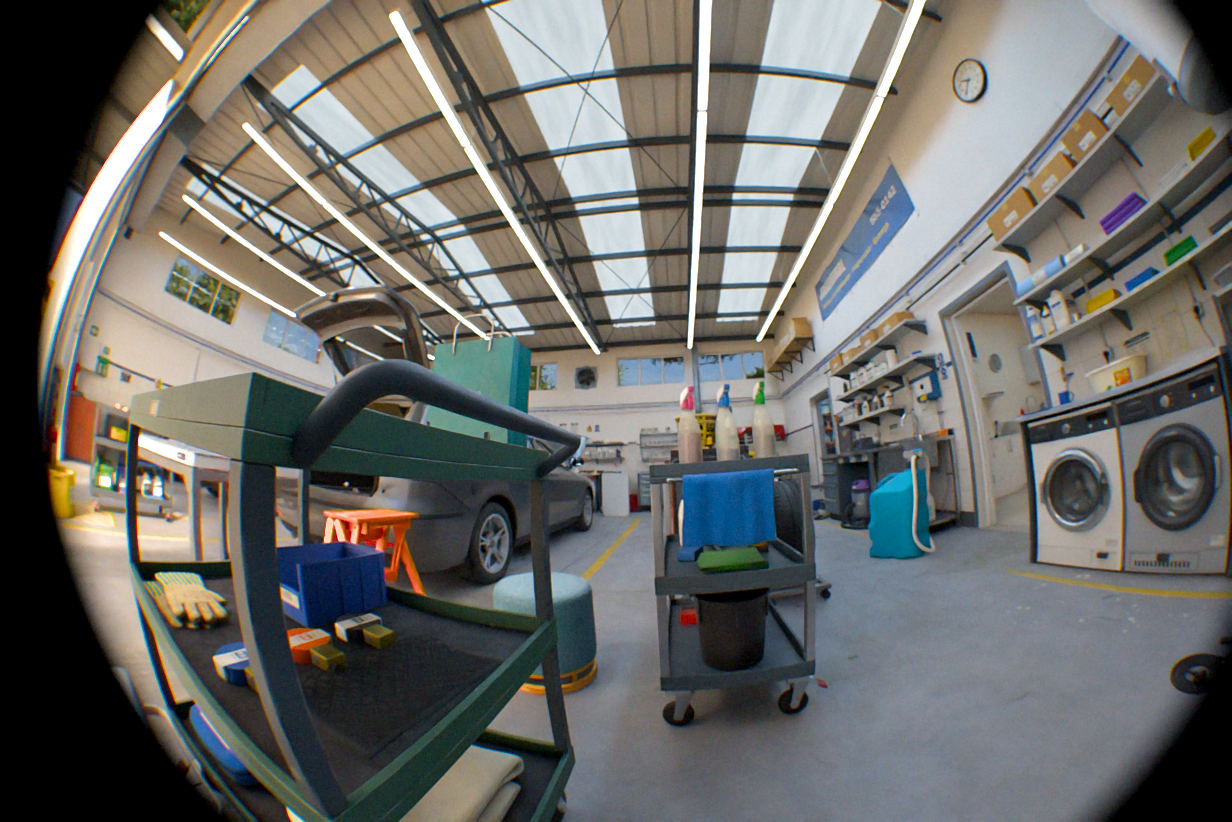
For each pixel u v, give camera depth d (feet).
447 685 0.984
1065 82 2.523
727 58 8.513
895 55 5.586
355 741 0.440
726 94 10.085
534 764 1.313
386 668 0.968
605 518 20.616
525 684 2.933
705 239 19.266
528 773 1.212
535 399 28.797
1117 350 3.150
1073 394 4.358
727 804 1.329
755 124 11.501
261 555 0.332
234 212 8.413
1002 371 12.619
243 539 0.301
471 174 12.371
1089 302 3.346
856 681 2.716
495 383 1.844
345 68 5.386
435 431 1.027
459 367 1.883
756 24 7.092
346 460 0.630
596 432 27.818
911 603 4.304
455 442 1.139
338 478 6.655
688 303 23.687
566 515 13.159
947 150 7.179
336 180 8.768
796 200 16.466
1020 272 5.670
